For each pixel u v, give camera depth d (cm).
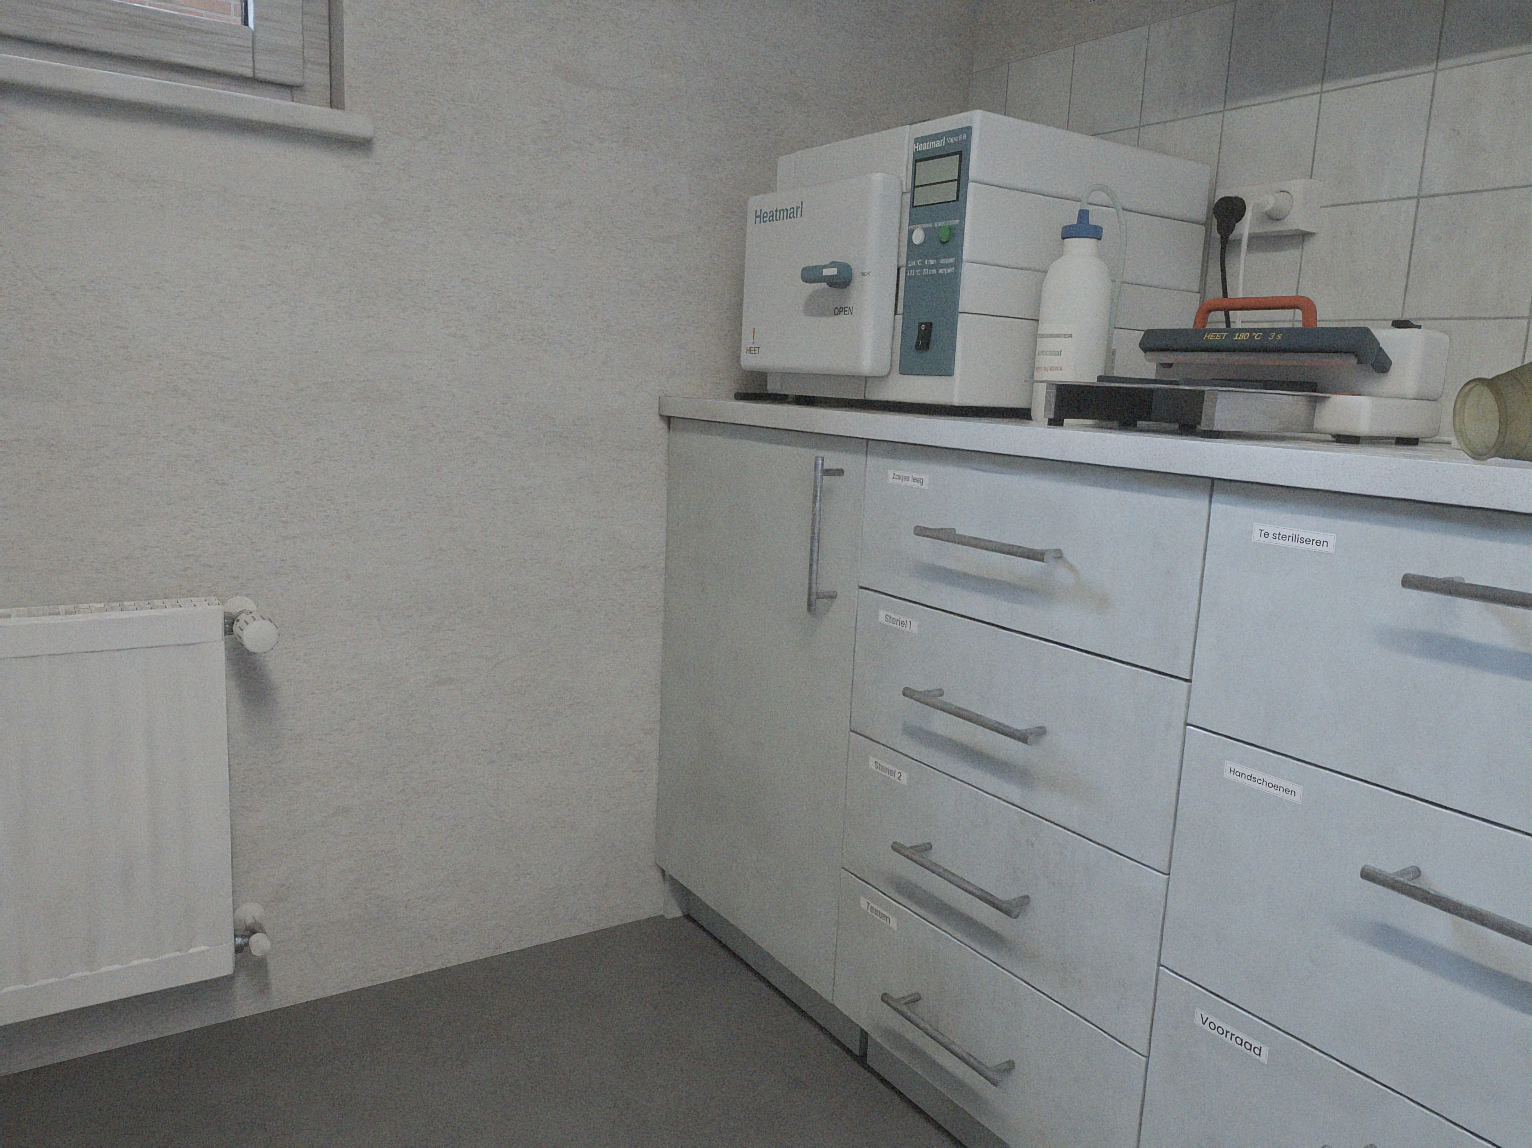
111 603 142.4
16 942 137.9
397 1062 154.8
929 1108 148.9
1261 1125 101.4
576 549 180.3
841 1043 164.5
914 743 138.3
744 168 185.6
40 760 136.1
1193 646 104.9
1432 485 84.4
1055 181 146.8
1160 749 108.3
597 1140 141.1
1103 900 115.1
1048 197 146.7
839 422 144.1
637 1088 151.8
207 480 149.5
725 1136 143.1
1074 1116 119.8
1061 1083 121.1
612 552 183.9
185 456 147.6
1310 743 95.6
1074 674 116.7
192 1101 144.7
